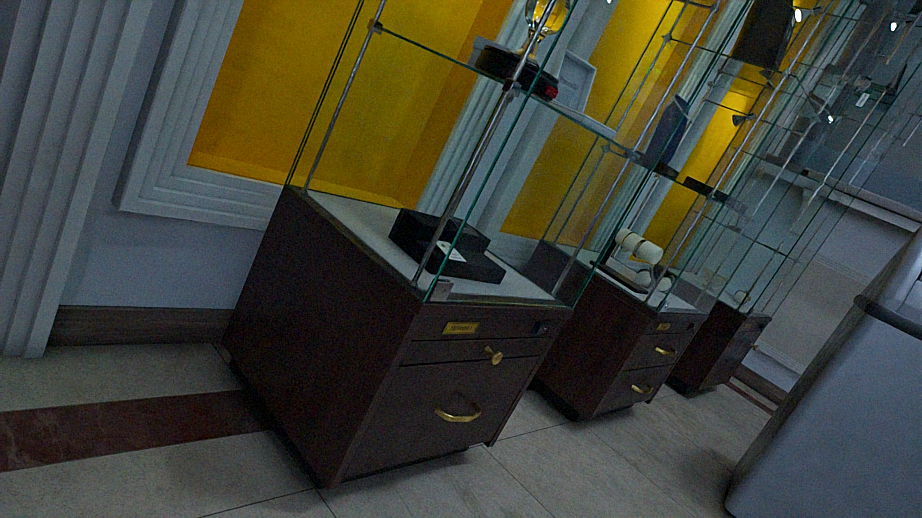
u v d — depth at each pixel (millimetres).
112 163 882
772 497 1422
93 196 888
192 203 969
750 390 2778
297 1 1023
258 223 1066
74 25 746
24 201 808
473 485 1122
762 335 2825
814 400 1380
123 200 885
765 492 1430
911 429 1291
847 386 1348
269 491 879
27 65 756
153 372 1005
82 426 832
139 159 870
